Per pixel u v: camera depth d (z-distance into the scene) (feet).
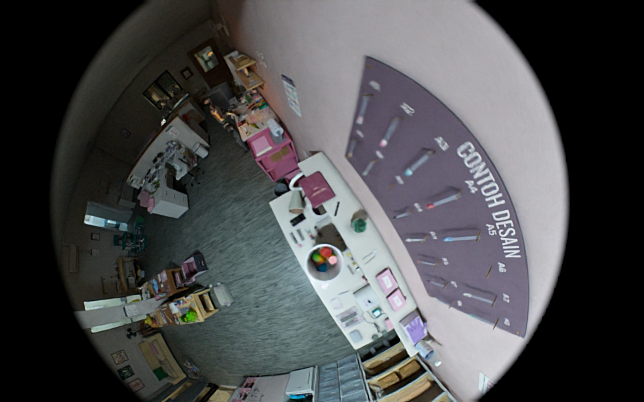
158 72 4.998
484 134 0.271
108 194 5.526
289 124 4.276
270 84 3.250
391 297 1.837
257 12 0.850
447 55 0.200
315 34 0.730
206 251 6.533
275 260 6.069
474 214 0.464
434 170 0.679
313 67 1.188
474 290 0.481
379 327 2.756
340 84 1.064
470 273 0.537
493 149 0.254
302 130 3.320
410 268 1.622
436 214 0.812
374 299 2.815
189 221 7.233
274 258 6.100
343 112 1.359
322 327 4.891
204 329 5.050
